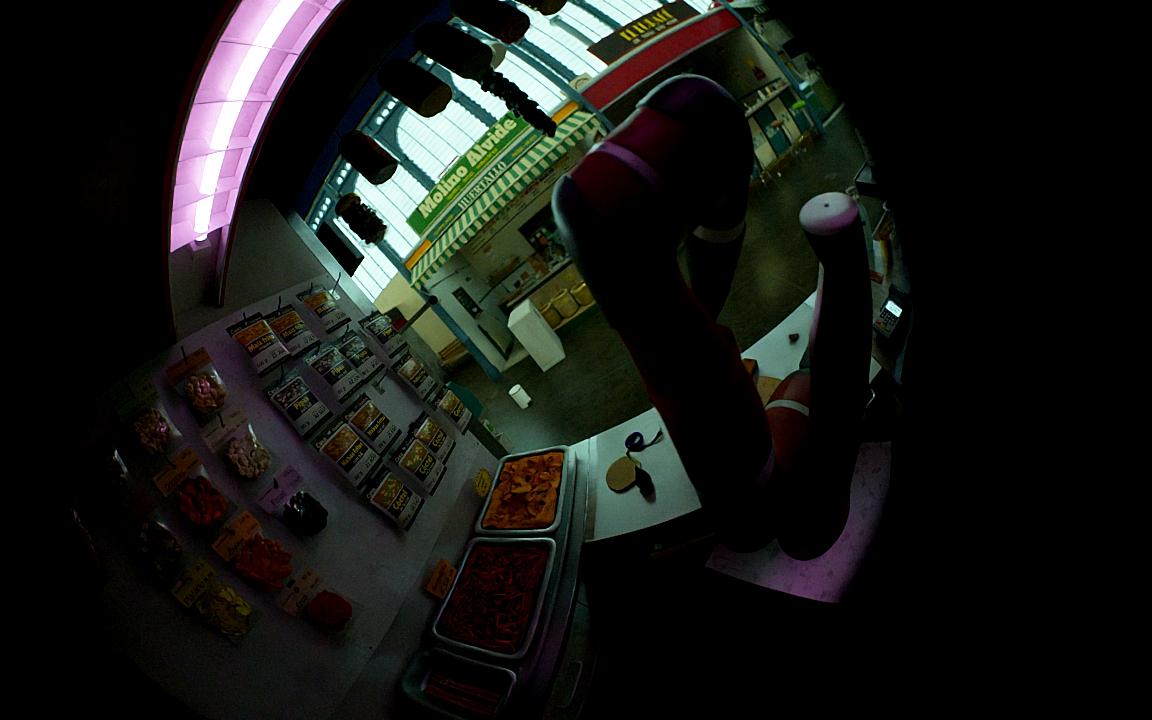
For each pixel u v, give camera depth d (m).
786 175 1.139
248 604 0.264
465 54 0.430
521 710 0.188
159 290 0.314
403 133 6.089
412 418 0.799
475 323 5.540
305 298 0.673
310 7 0.124
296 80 0.455
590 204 0.147
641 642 0.492
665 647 0.386
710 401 0.131
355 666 0.291
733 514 0.132
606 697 0.237
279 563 0.332
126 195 0.179
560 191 0.166
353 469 0.526
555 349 3.575
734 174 0.095
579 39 2.776
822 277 0.067
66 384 0.151
